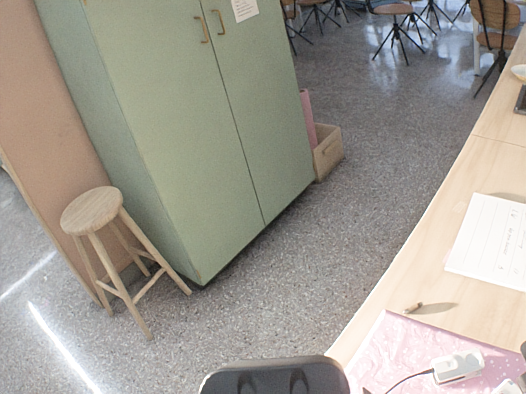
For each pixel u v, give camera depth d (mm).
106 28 1151
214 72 1540
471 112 2633
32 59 1368
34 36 1342
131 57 1253
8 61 1292
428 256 596
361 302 1641
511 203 622
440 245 607
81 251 1618
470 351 427
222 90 1596
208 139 1611
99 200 1557
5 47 1264
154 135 1412
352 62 3815
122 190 1760
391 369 464
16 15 1253
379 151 2491
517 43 1223
